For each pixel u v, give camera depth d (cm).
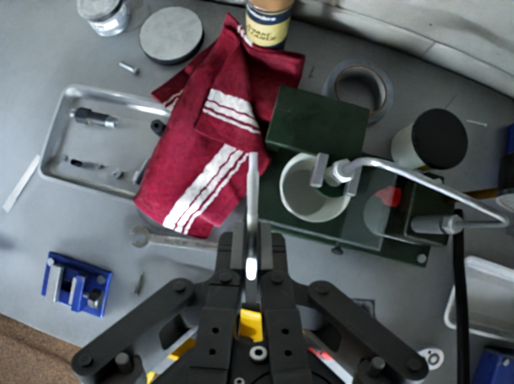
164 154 52.3
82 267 54.0
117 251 55.6
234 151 54.6
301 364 10.9
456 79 59.7
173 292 14.0
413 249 56.0
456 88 59.5
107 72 57.4
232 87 54.2
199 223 55.9
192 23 56.2
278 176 56.0
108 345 11.6
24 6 57.8
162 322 13.0
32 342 139.0
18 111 56.4
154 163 52.4
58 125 55.3
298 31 59.1
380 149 58.1
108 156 56.4
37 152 56.1
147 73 57.6
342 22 56.9
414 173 24.9
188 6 58.7
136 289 54.7
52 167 55.8
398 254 55.9
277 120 35.9
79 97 56.7
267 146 53.6
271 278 14.7
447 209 45.2
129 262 55.5
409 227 44.8
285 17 45.0
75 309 49.6
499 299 57.0
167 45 55.8
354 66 54.3
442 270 57.2
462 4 41.6
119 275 55.3
